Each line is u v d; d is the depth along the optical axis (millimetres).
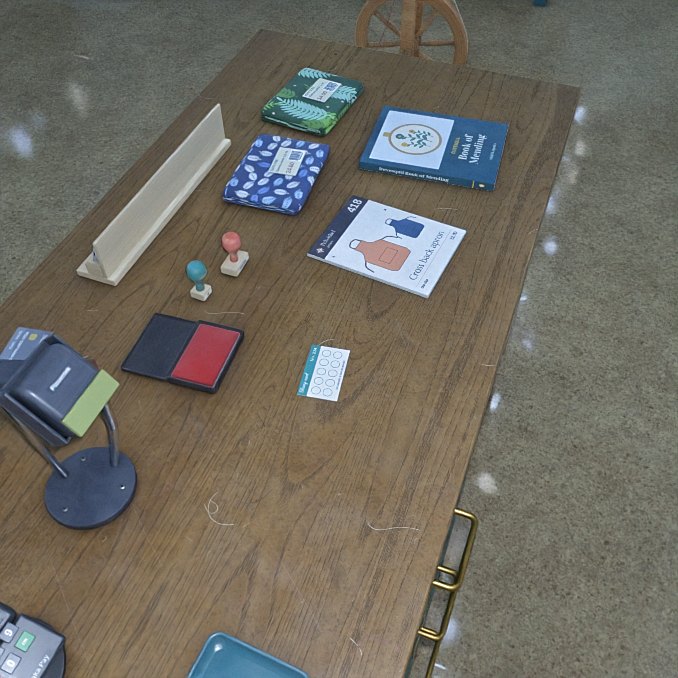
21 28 3616
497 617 1701
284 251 1149
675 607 1713
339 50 1565
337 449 909
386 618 772
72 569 810
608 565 1781
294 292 1090
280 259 1137
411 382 977
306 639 758
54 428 683
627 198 2708
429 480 880
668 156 2877
